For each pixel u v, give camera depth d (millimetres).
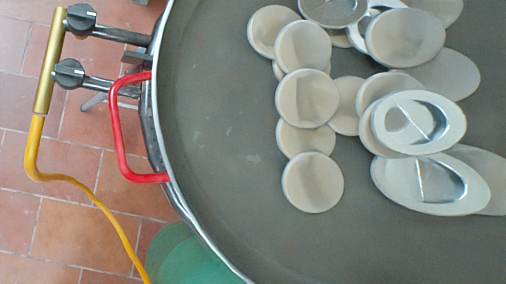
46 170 1045
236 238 314
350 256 325
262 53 334
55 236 1025
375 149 319
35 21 1097
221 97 338
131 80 291
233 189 328
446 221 333
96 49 1095
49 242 1022
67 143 1057
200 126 334
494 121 344
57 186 1041
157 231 1038
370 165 336
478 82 339
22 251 1016
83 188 804
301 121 324
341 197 331
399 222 331
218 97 338
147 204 1046
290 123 326
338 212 329
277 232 325
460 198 319
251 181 329
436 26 335
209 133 333
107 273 1020
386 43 330
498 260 331
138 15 1113
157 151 360
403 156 321
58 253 1020
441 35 335
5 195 1033
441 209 319
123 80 288
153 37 378
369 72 346
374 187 334
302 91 322
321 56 330
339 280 322
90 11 341
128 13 1112
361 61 347
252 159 332
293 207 328
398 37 330
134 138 1067
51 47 375
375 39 330
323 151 328
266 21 338
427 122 317
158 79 301
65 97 1074
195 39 343
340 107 326
